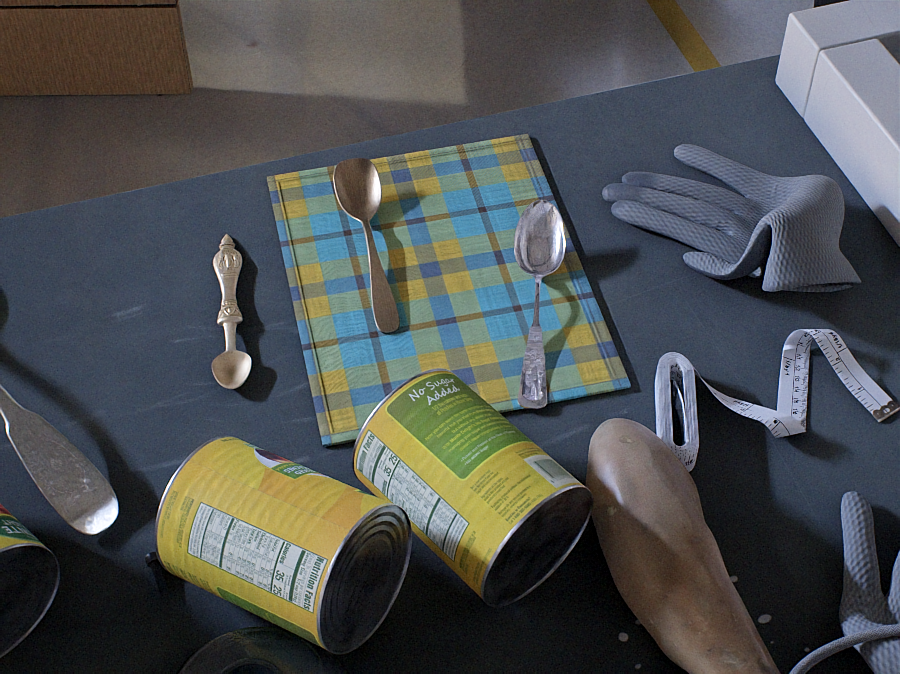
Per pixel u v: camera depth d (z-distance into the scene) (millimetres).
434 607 690
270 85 2329
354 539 623
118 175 2184
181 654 675
